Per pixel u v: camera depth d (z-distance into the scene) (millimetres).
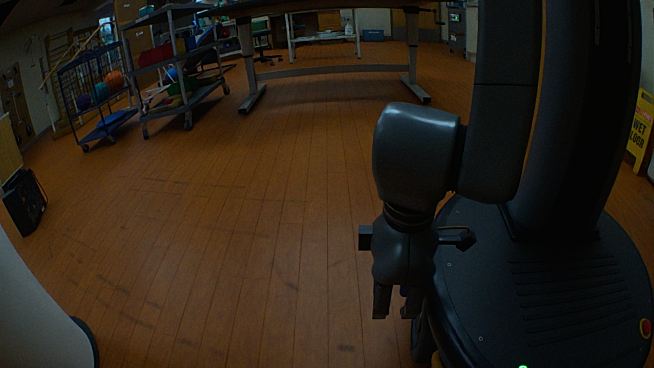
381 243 320
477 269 385
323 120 1595
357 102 1824
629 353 165
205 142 1520
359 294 679
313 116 1661
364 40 5092
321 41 4985
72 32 3775
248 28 1723
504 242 419
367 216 911
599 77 224
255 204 1008
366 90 2055
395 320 607
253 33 3124
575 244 379
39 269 737
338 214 930
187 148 1487
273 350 567
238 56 4963
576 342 236
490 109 181
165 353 544
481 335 297
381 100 1838
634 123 914
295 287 711
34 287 349
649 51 640
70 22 3719
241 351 564
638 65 169
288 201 1007
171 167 1320
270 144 1396
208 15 1316
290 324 623
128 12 1917
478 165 206
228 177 1177
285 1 1426
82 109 1649
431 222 296
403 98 1864
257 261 791
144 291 700
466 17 3042
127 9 1884
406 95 1921
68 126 2749
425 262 299
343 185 1059
